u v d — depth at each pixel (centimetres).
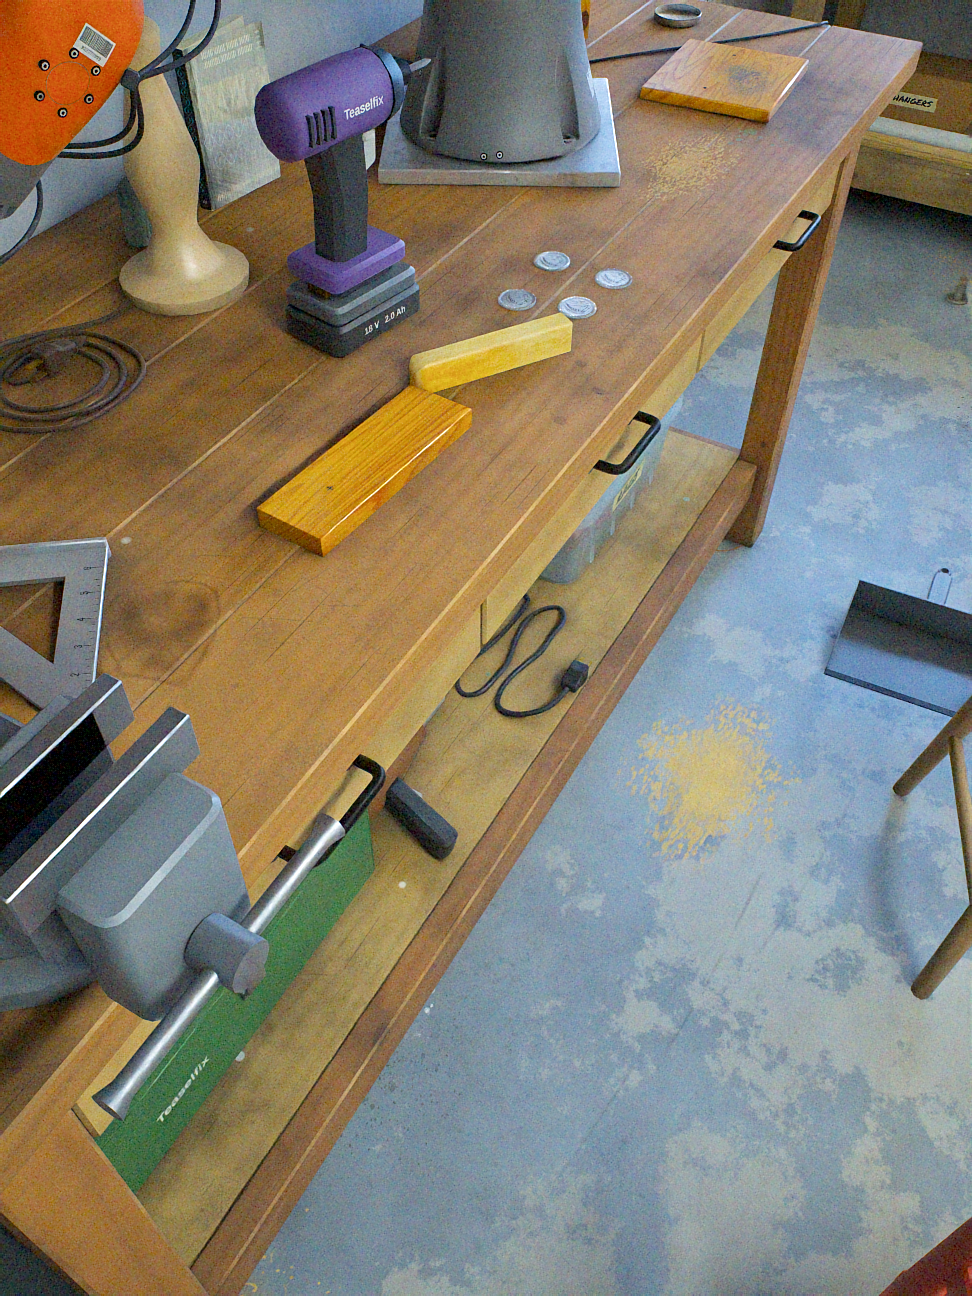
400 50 153.6
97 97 77.0
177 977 53.3
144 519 87.0
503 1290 130.5
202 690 75.1
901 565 214.9
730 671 196.2
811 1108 144.9
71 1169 71.0
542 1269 132.1
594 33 158.3
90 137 120.6
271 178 126.3
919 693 192.6
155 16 122.2
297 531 83.8
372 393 98.5
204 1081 123.4
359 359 102.2
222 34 112.2
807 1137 142.4
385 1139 142.1
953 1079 147.6
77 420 94.8
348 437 91.1
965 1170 139.8
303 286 101.6
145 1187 119.3
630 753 183.9
